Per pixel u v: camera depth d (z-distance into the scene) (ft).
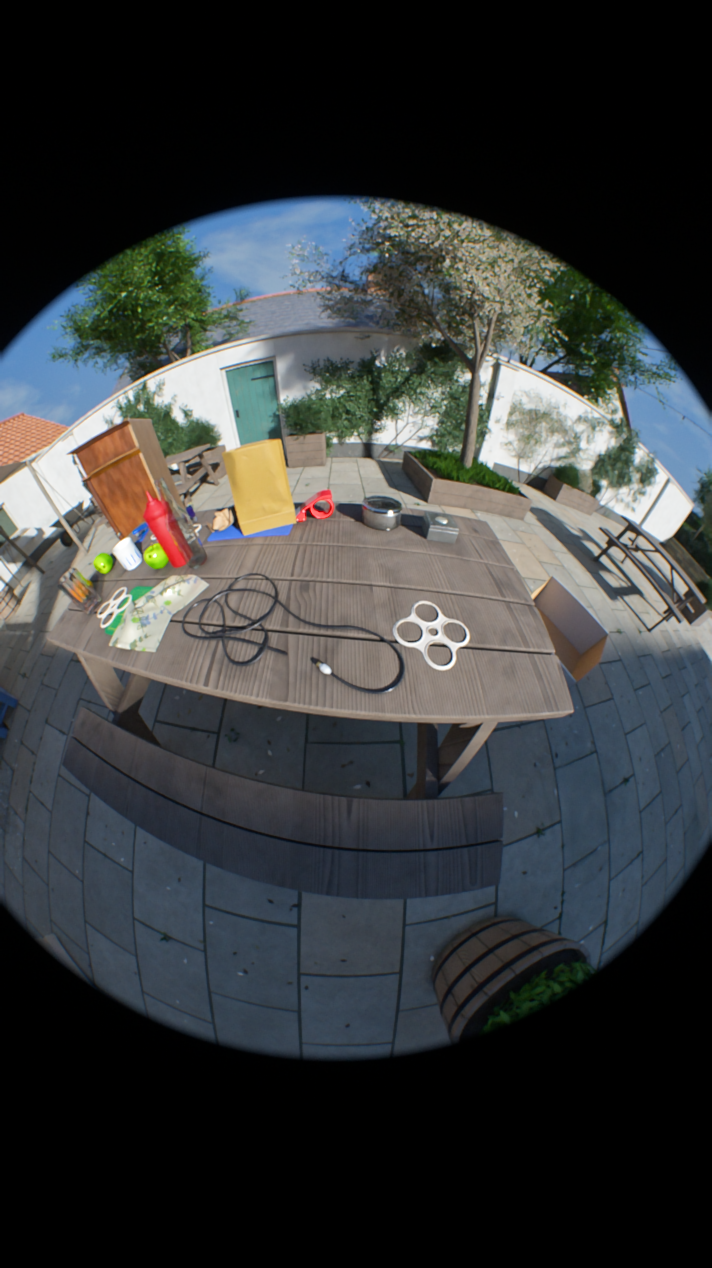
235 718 3.399
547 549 6.280
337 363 7.105
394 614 1.477
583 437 6.873
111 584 1.860
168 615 1.521
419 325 4.271
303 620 1.447
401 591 1.597
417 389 7.684
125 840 1.926
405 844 1.324
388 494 8.086
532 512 8.250
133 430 2.591
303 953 1.209
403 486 8.714
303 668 1.271
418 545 1.934
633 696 2.844
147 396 6.607
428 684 1.189
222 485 9.929
